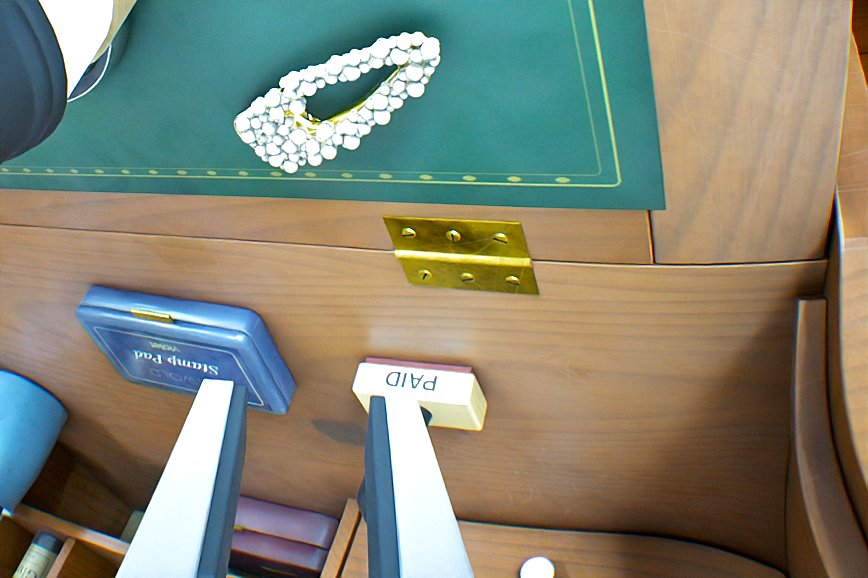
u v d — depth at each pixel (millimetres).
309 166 263
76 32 123
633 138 206
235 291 336
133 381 400
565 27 192
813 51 172
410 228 265
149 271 352
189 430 89
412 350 315
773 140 191
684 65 188
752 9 172
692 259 227
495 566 381
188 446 86
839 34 166
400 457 85
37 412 501
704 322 243
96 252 359
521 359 292
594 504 358
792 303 224
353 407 367
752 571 335
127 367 389
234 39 237
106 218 336
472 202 245
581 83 201
